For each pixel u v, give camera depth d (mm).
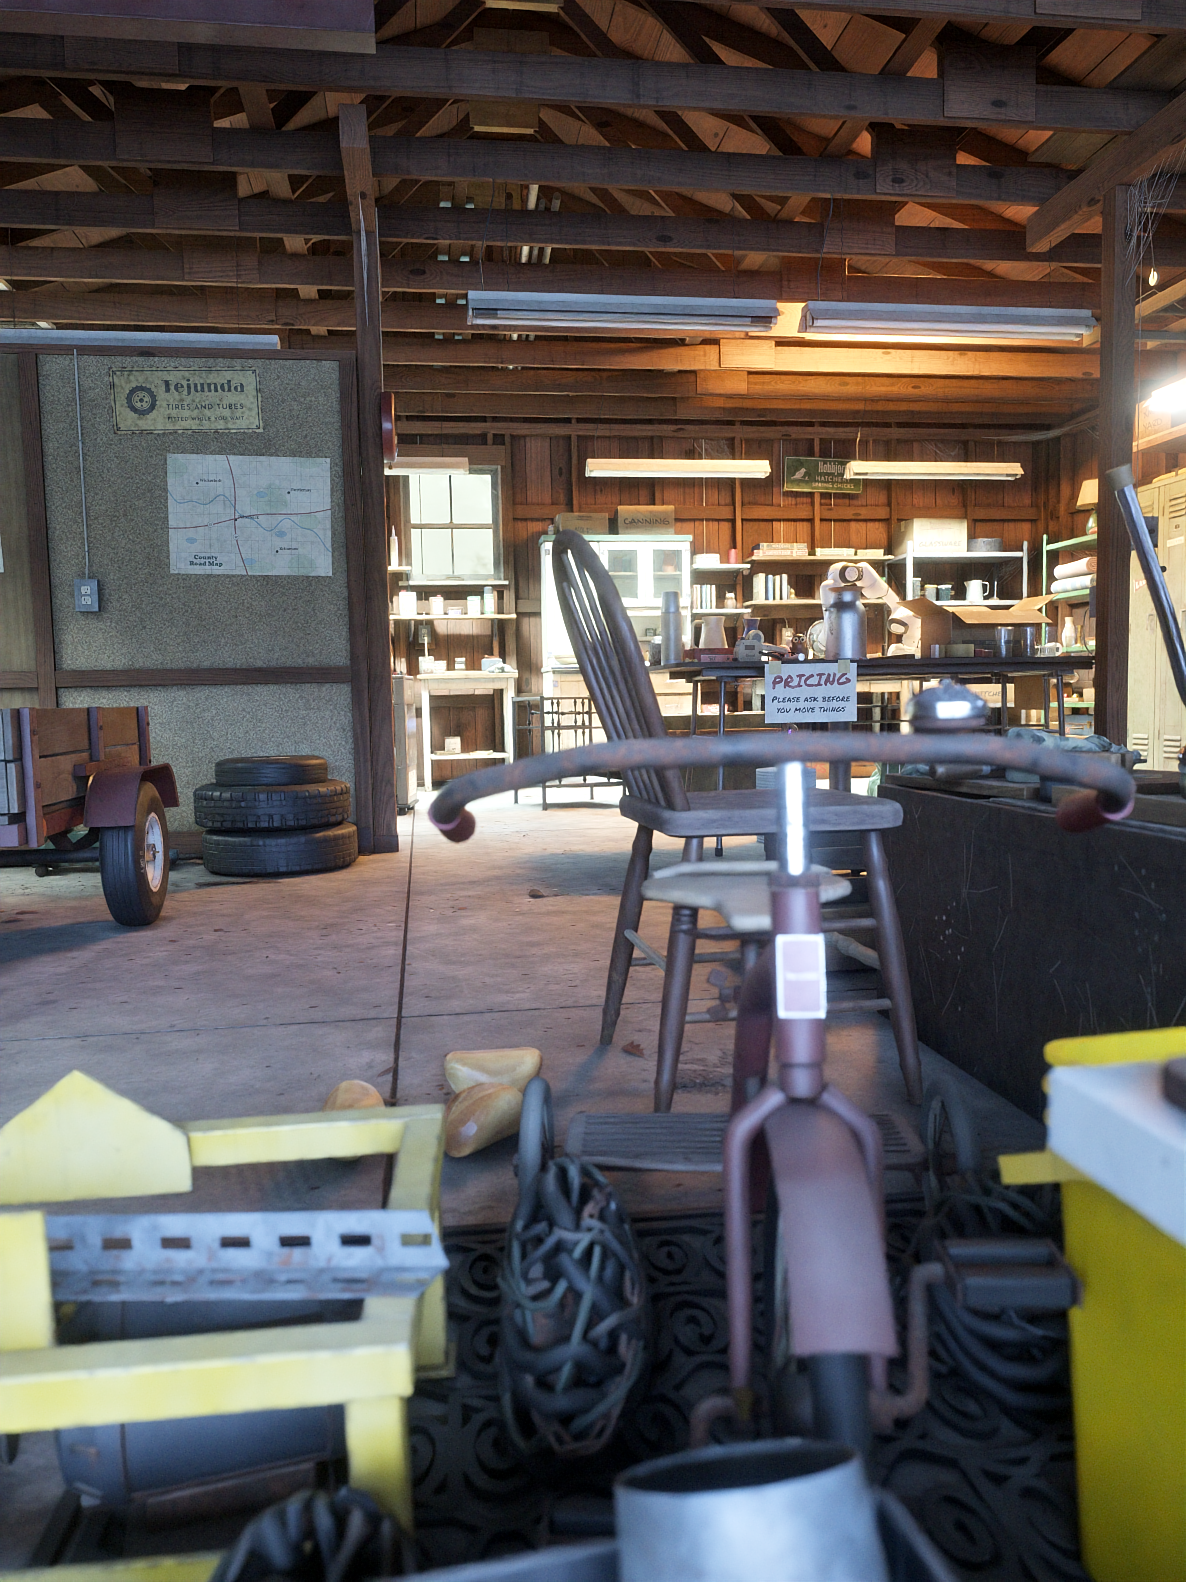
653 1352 931
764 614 8656
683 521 8620
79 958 2848
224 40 3040
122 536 4486
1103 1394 747
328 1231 751
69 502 4448
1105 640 4409
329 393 4556
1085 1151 470
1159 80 4064
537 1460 889
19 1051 2081
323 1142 1018
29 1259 671
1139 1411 713
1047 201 4707
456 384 7404
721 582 8588
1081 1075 486
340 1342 664
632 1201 1409
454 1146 1533
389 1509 674
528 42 6123
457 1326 1135
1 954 2914
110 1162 998
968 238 5325
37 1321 674
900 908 2092
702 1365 1051
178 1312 836
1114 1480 743
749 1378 723
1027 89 4053
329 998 2411
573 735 7937
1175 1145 413
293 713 4636
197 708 4580
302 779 4190
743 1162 731
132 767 3311
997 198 4705
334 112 6549
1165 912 1340
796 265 5819
